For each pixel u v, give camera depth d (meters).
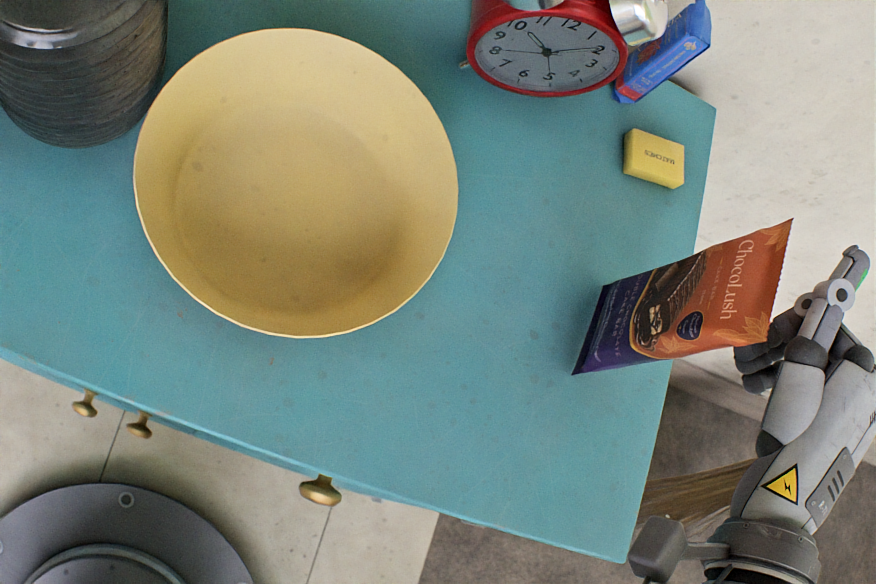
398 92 0.478
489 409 0.517
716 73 0.645
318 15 0.537
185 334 0.459
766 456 0.366
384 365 0.499
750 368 0.435
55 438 1.168
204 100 0.457
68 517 1.107
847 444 0.355
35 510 1.090
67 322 0.436
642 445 0.552
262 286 0.477
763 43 0.587
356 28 0.545
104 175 0.462
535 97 0.585
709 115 0.647
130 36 0.343
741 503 0.363
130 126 0.437
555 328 0.547
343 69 0.479
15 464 1.134
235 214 0.482
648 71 0.567
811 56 0.578
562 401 0.537
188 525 1.171
